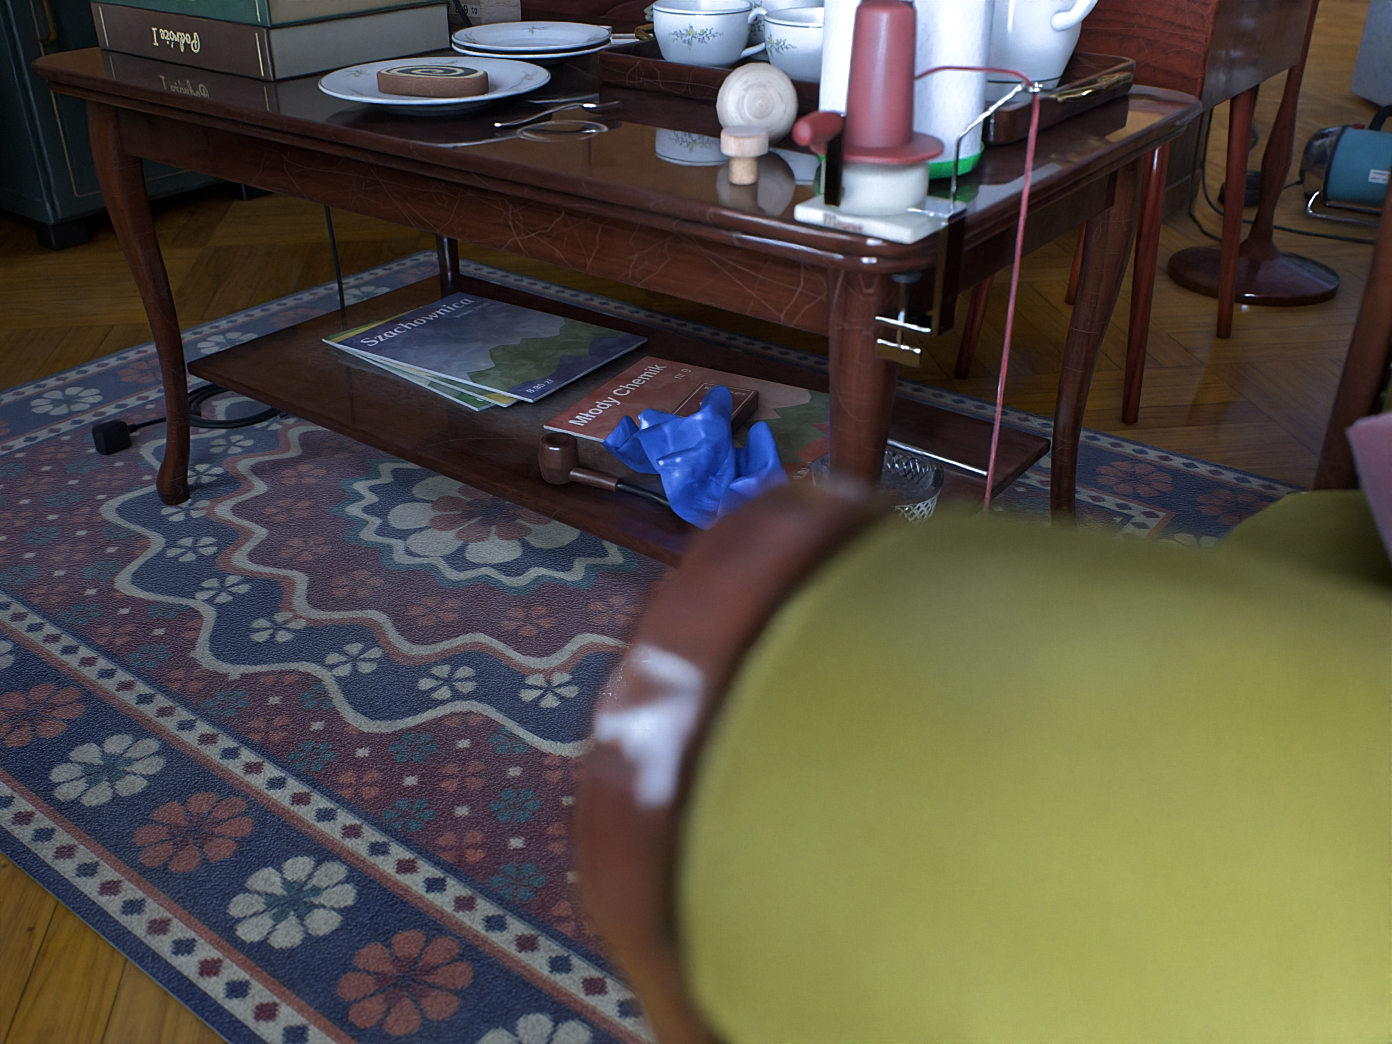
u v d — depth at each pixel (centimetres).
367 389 137.4
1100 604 17.8
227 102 108.6
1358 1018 14.0
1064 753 16.4
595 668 122.9
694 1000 22.9
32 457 161.3
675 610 20.4
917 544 20.0
